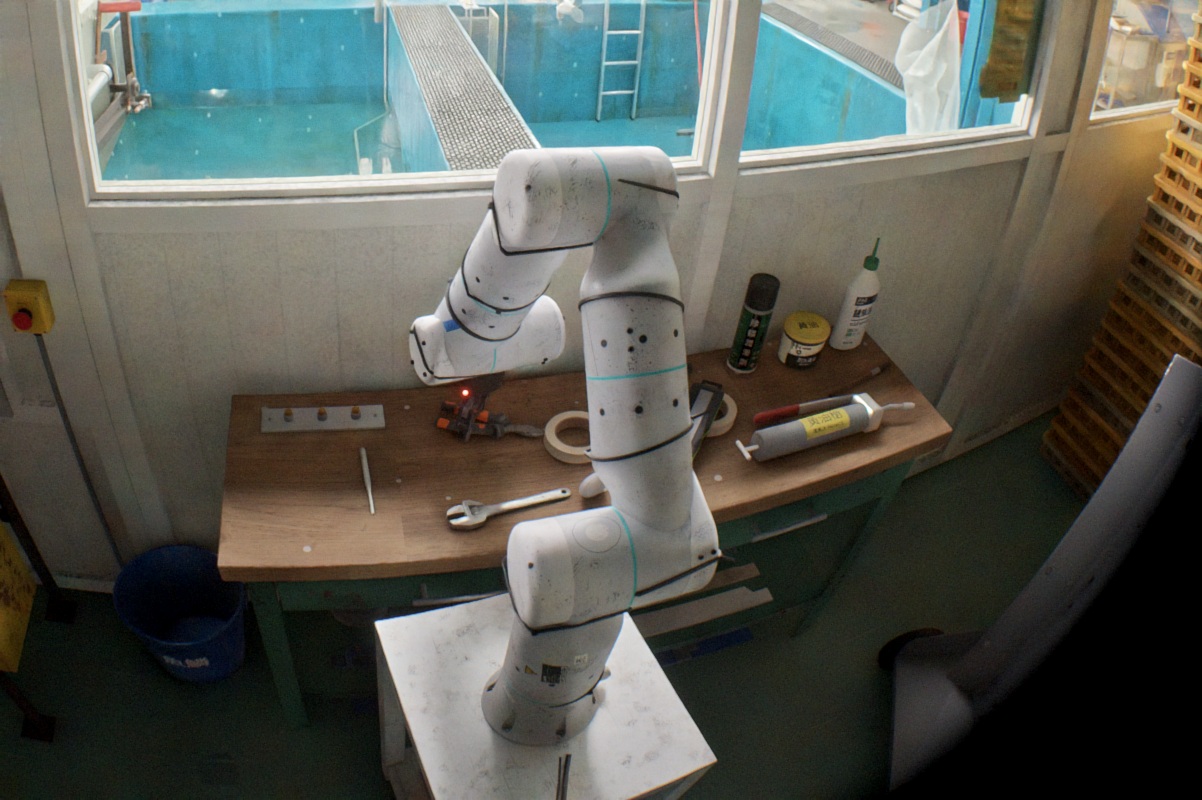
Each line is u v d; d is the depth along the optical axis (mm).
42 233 1266
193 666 1330
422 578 1077
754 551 1532
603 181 762
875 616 1389
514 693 717
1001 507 1598
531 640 665
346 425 1304
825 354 1411
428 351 1020
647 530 645
